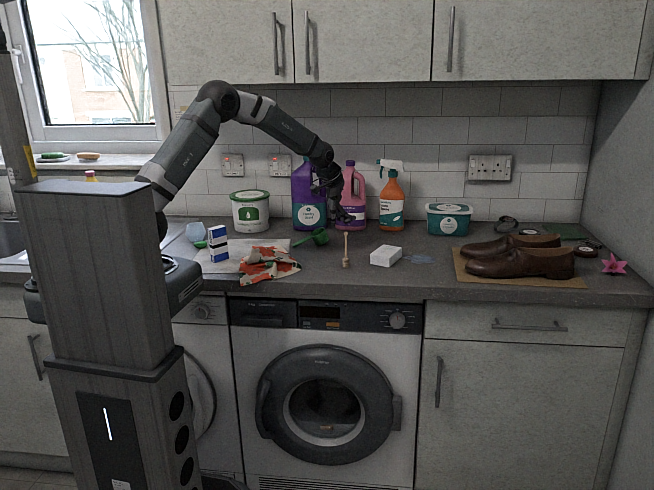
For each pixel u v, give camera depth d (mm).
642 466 1331
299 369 1504
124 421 1021
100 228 888
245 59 1463
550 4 1313
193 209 2003
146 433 1021
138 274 913
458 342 1422
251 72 1474
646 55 1330
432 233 1730
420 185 1852
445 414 1514
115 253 899
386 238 1703
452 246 1618
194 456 1147
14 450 1811
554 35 1338
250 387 1608
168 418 1022
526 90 1691
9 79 917
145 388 977
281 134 1262
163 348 1013
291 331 1514
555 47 1348
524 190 1809
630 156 1447
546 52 1355
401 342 1479
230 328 1541
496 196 1830
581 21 1318
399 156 1824
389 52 1406
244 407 1640
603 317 1339
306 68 1409
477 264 1382
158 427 1006
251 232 1783
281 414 1577
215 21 1436
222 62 1475
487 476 1576
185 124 1102
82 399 1030
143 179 1070
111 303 942
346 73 1441
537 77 1380
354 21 1390
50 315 993
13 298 1569
